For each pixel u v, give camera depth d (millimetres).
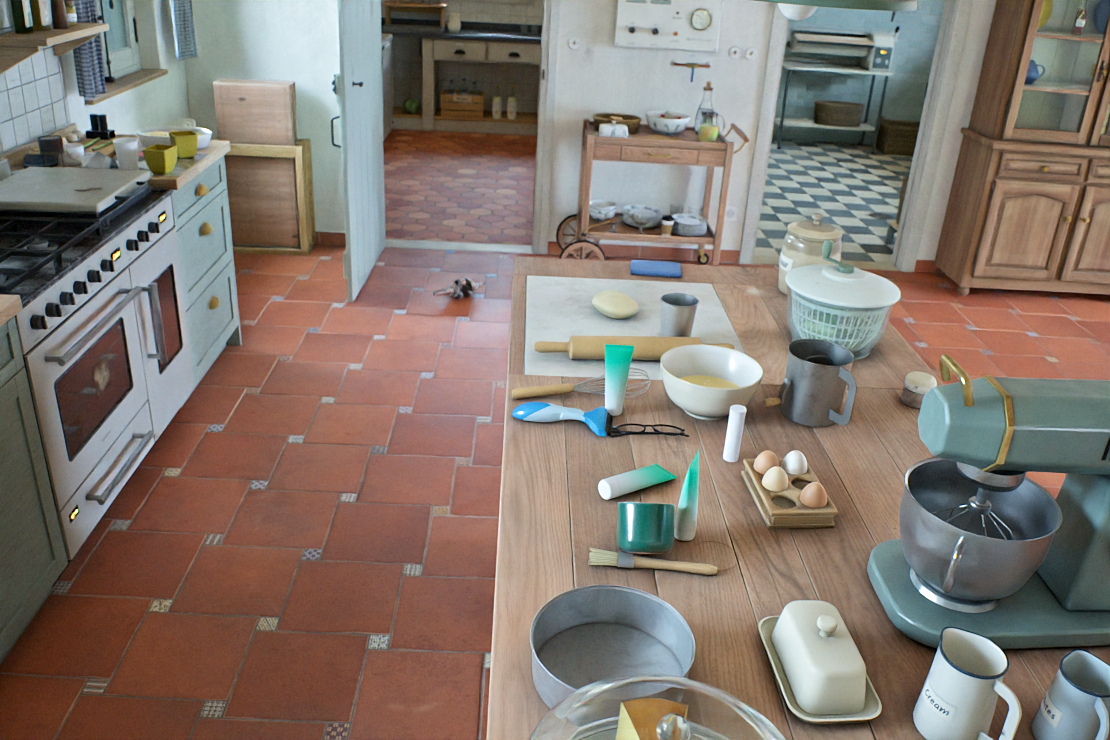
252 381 3827
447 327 4438
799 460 1572
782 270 2438
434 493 3161
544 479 1579
